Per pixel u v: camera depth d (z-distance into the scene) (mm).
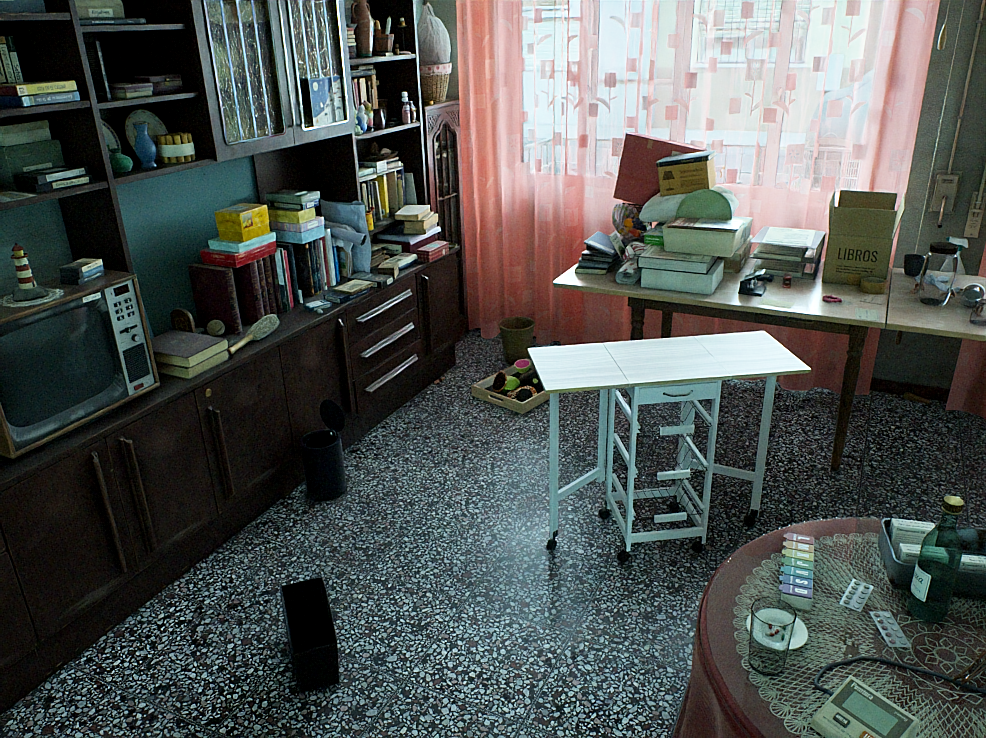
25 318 2241
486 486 3459
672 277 3472
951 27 3498
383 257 4145
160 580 2857
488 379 4353
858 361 3279
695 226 3421
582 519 3215
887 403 4087
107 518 2563
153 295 3142
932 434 3780
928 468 3503
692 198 3660
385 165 4070
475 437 3866
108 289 2470
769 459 3607
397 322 3960
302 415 3391
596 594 2797
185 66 2841
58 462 2371
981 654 1447
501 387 4267
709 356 2820
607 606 2738
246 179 3496
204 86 2841
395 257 4053
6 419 2252
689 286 3455
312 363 3397
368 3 4045
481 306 4922
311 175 3858
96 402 2500
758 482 3060
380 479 3534
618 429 3904
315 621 2660
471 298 5027
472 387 4268
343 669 2503
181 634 2665
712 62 3800
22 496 2283
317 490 3368
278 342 3159
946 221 3789
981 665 1431
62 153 2617
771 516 3201
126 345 2563
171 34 2815
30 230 2650
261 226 3245
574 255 4498
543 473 3546
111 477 2552
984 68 3501
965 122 3607
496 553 3025
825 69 3651
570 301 4611
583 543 3068
